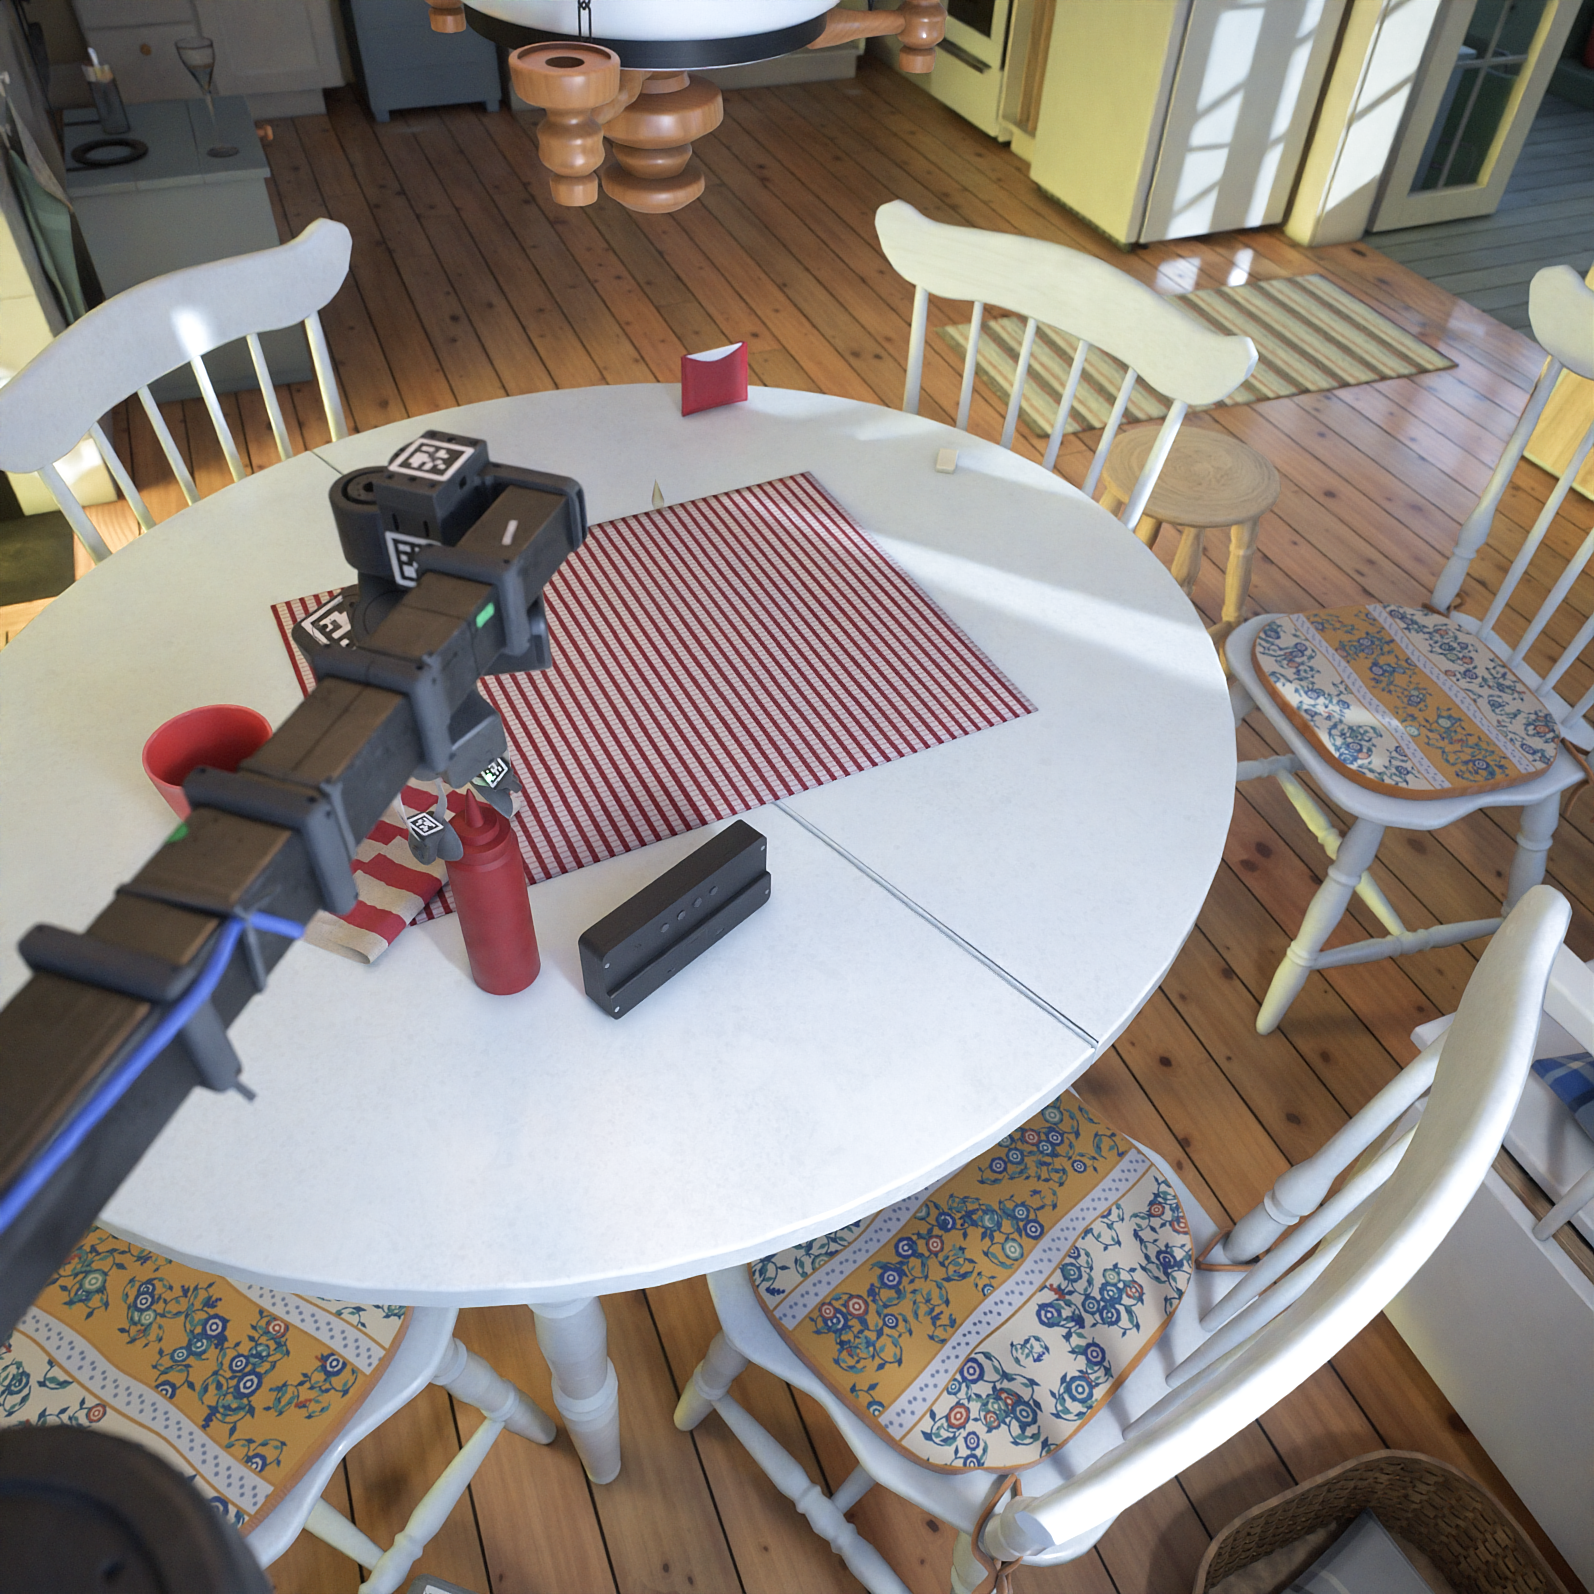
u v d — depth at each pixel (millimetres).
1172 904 1114
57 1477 295
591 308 3590
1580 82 5120
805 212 4125
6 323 2524
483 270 3746
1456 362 3508
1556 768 1702
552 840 1143
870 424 1686
